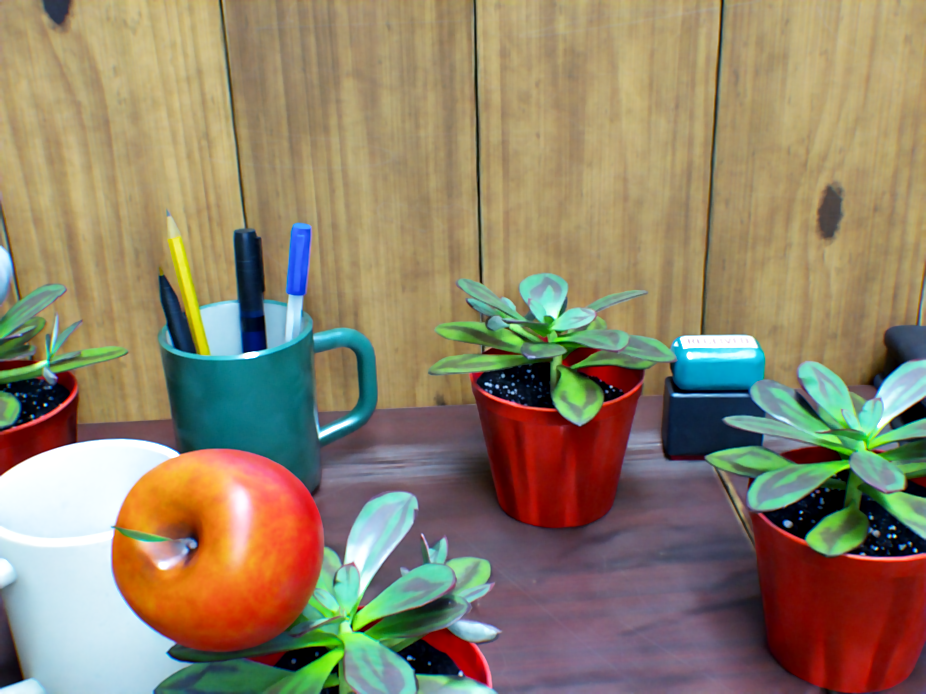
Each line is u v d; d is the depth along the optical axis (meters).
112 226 0.700
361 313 0.733
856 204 0.722
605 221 0.717
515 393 0.611
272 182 0.695
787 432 0.478
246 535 0.326
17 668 0.523
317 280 0.722
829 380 0.503
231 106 0.679
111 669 0.467
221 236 0.706
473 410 0.739
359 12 0.657
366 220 0.708
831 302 0.749
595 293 0.736
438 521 0.624
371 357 0.656
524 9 0.661
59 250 0.704
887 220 0.728
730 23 0.672
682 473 0.663
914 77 0.691
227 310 0.656
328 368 0.747
